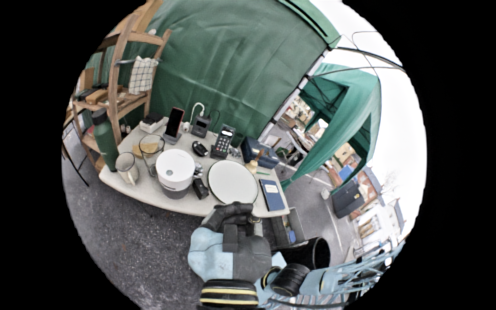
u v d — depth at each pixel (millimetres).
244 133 919
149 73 233
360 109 464
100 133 83
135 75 165
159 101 562
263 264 77
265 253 91
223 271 58
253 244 99
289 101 740
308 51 411
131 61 101
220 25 271
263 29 315
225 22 257
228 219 186
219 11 174
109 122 113
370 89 304
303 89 2905
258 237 111
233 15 218
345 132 633
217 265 62
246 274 59
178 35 252
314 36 290
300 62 496
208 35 314
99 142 88
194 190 361
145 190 244
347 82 547
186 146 491
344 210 2222
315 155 871
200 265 67
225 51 429
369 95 340
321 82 1929
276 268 291
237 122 831
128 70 256
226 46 403
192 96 607
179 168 247
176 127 429
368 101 377
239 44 403
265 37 367
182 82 515
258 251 91
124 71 237
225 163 548
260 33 341
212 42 358
